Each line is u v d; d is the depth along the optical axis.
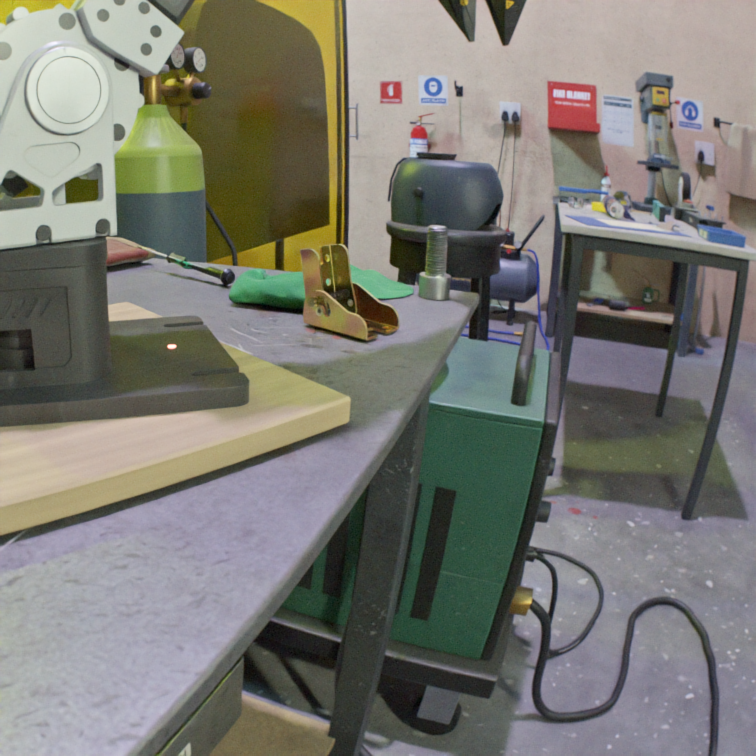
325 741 0.717
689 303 2.522
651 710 0.762
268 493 0.247
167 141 1.024
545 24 3.063
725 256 1.156
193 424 0.275
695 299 2.929
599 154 3.099
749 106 2.431
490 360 0.911
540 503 0.720
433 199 1.501
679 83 2.682
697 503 1.383
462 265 1.473
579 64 3.019
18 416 0.273
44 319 0.286
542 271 3.469
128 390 0.288
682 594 1.047
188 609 0.180
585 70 3.009
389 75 3.691
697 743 0.630
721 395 1.220
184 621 0.175
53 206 0.282
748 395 2.040
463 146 3.559
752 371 2.302
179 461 0.250
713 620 0.925
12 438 0.261
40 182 0.275
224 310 0.524
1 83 0.261
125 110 0.297
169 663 0.157
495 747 0.804
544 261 3.449
